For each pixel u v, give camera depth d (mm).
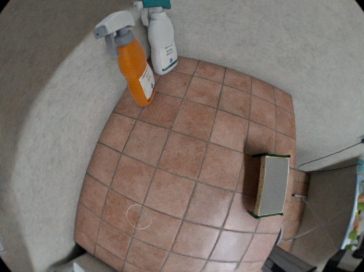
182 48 381
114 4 155
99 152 299
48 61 101
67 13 77
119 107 343
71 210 222
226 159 290
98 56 212
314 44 145
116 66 287
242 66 365
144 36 335
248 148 297
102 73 250
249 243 213
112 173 282
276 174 216
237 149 297
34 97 100
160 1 168
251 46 279
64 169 203
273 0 116
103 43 205
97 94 262
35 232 75
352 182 319
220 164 287
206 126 318
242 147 299
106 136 314
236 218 241
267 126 316
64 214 192
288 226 863
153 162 291
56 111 159
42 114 127
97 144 307
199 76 375
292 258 245
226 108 335
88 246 201
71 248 183
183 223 243
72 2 67
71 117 203
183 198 263
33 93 95
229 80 370
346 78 123
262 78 371
